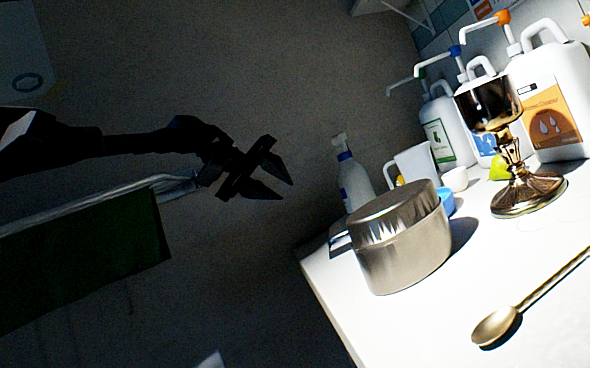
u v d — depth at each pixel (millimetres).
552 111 658
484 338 281
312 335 910
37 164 423
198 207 871
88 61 850
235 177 736
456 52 957
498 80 538
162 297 791
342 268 604
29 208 732
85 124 813
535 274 343
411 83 1292
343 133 1007
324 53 1157
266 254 912
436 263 444
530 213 494
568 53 645
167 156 871
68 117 803
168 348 772
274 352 861
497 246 438
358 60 1212
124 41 897
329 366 908
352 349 369
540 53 658
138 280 780
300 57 1113
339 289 517
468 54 1087
